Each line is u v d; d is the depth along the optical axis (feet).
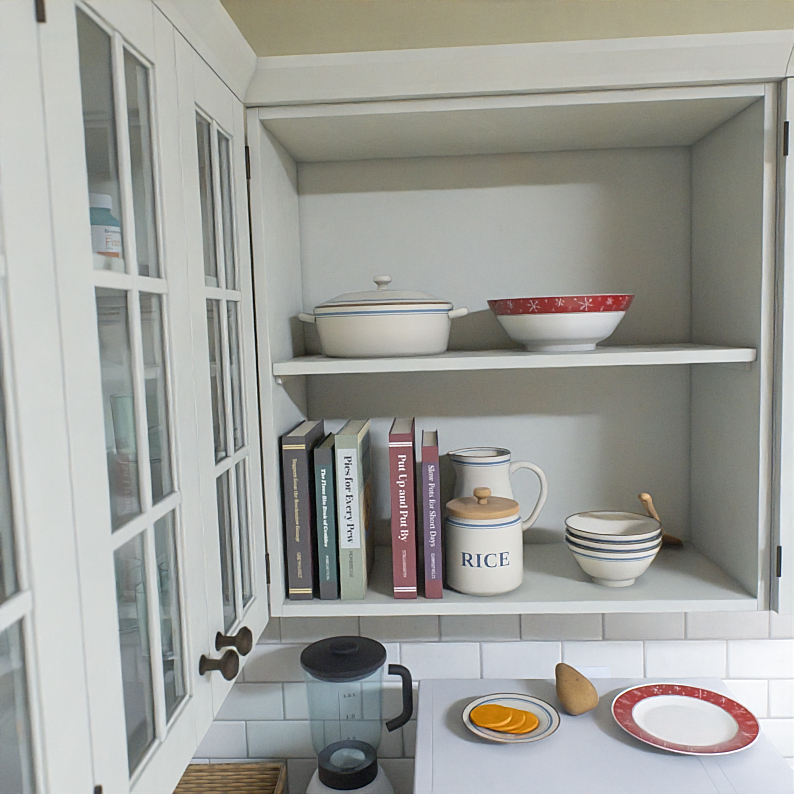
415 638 4.845
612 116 3.752
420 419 4.700
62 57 1.798
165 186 2.469
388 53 3.381
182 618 2.575
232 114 3.334
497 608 3.768
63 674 1.724
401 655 4.863
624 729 3.702
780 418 3.552
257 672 4.921
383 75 3.436
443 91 3.473
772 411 3.607
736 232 3.832
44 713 1.642
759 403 3.613
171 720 2.430
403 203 4.577
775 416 3.607
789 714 4.767
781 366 3.527
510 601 3.776
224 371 3.153
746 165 3.688
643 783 3.381
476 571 3.825
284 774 4.658
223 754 4.987
